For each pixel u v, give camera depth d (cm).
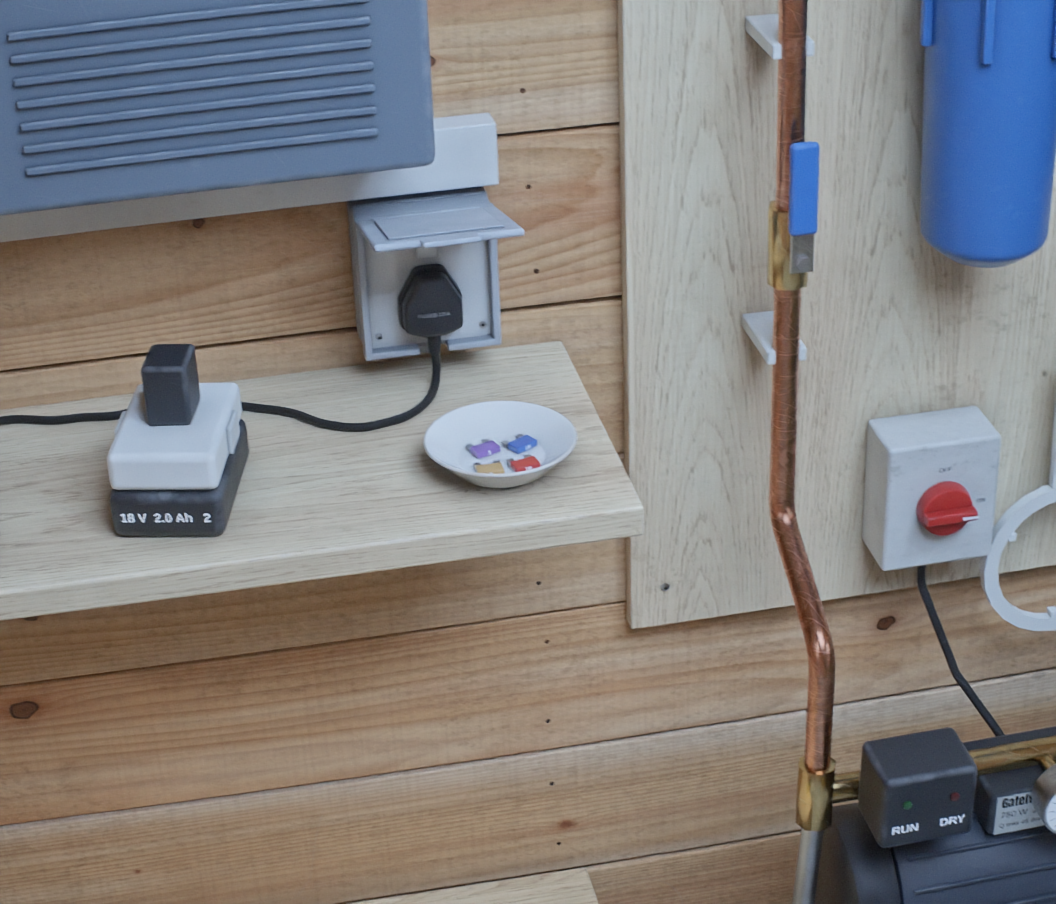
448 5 155.1
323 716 183.2
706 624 186.6
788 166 155.8
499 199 163.2
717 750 193.7
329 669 180.9
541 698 186.9
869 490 178.7
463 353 167.9
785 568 168.6
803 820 171.6
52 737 178.7
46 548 144.2
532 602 181.7
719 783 195.7
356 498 148.8
